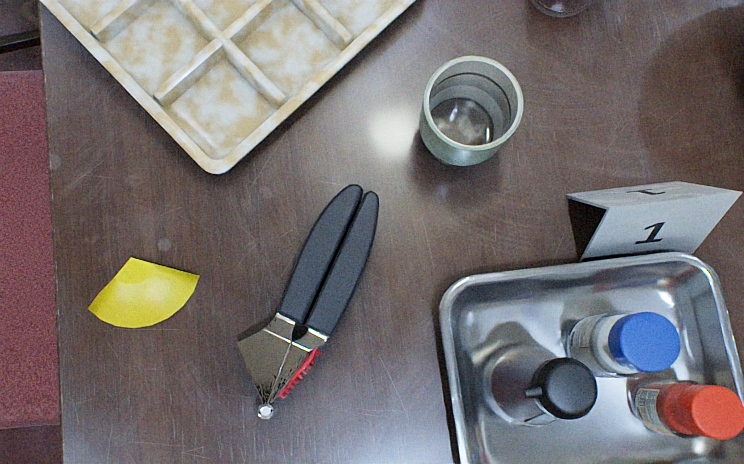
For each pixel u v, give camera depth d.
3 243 0.835
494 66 0.514
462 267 0.560
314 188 0.570
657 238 0.534
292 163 0.574
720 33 0.595
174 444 0.535
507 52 0.592
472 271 0.559
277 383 0.513
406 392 0.542
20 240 0.835
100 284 0.555
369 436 0.536
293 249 0.561
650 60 0.591
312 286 0.529
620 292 0.555
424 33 0.594
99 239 0.562
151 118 0.580
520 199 0.570
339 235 0.536
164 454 0.533
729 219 0.568
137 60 0.585
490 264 0.560
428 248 0.562
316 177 0.572
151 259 0.559
